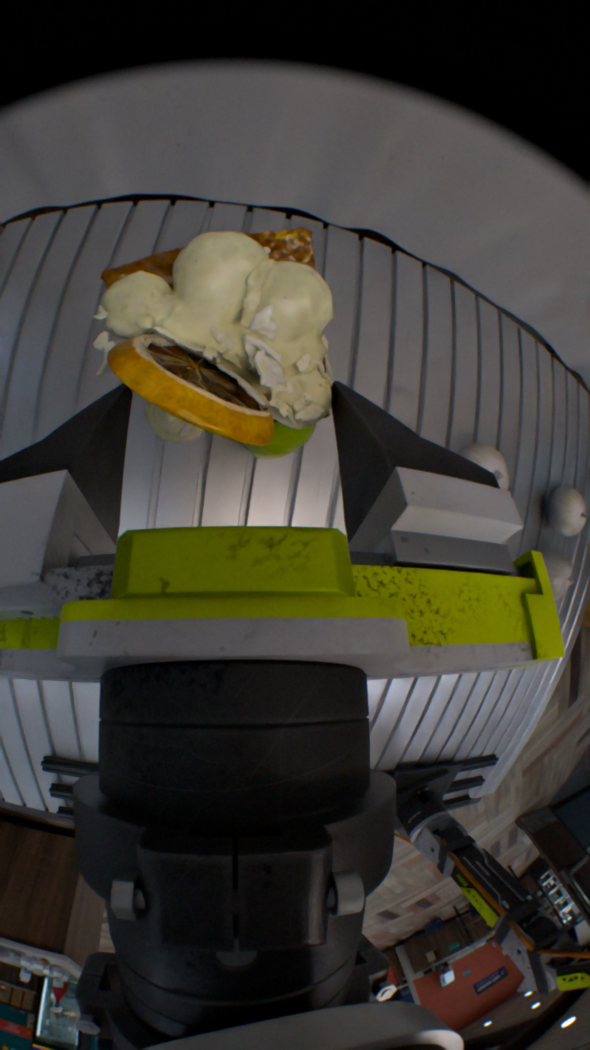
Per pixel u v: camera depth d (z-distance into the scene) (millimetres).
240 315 64
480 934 3639
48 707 434
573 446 328
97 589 57
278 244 55
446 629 65
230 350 70
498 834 2541
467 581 68
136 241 199
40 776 488
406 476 62
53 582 57
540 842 2049
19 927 951
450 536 70
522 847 3130
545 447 333
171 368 64
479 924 3876
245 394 78
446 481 62
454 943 3638
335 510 365
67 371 270
